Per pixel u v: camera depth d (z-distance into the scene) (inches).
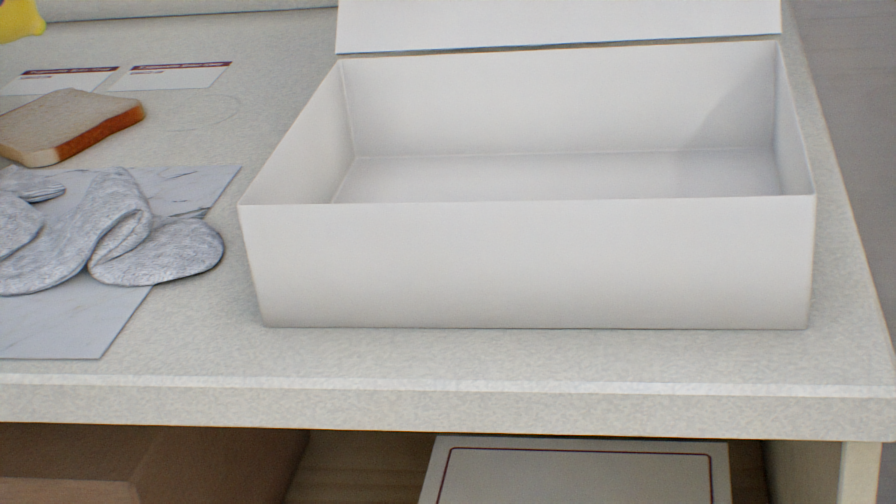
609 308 23.06
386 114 31.20
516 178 29.85
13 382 24.26
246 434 41.34
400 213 22.70
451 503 39.35
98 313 26.01
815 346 22.08
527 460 40.91
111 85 40.06
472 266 23.08
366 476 46.03
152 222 27.97
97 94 37.85
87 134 34.96
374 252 23.30
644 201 21.65
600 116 30.17
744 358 21.99
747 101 29.27
